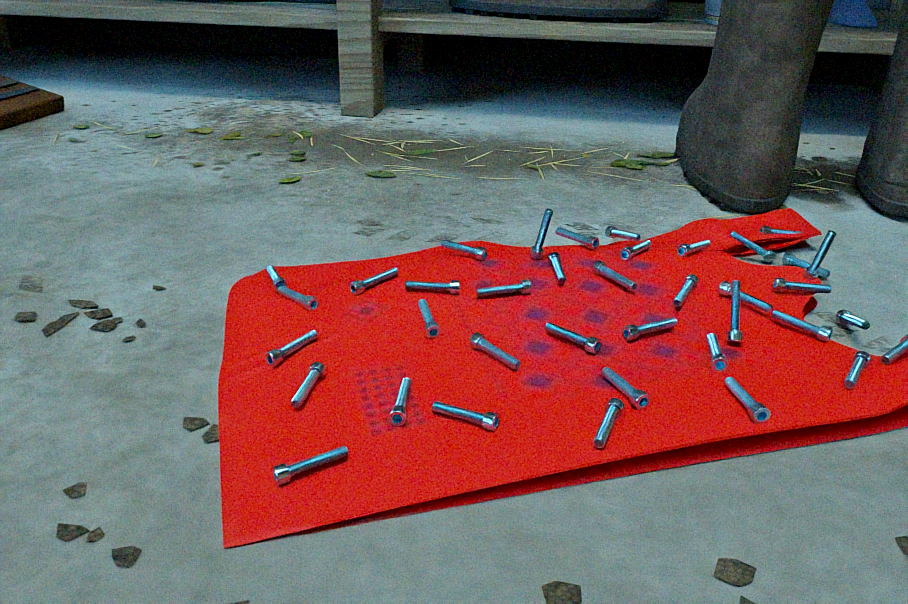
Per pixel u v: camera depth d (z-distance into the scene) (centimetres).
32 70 126.6
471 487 38.3
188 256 64.0
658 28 96.0
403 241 67.5
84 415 44.7
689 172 81.1
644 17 99.2
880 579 34.8
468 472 39.3
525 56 133.4
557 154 90.1
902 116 71.7
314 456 40.0
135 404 45.7
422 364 48.5
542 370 47.7
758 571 35.1
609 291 55.8
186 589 33.7
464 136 96.6
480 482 38.6
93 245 65.7
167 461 41.2
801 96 71.7
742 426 42.1
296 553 35.7
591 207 75.5
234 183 80.0
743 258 65.5
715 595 33.9
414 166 85.8
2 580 34.0
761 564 35.5
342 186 79.7
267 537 36.1
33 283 59.0
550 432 42.0
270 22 103.6
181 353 50.7
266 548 35.9
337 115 104.6
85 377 48.1
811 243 68.5
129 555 35.2
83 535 36.4
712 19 99.2
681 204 76.6
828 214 74.8
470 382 46.7
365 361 48.9
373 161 86.7
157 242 66.5
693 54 128.6
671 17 104.8
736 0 69.6
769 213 71.1
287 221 71.1
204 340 52.2
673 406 43.9
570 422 42.8
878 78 120.8
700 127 78.7
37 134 94.4
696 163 79.5
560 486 39.8
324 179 81.5
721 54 73.3
